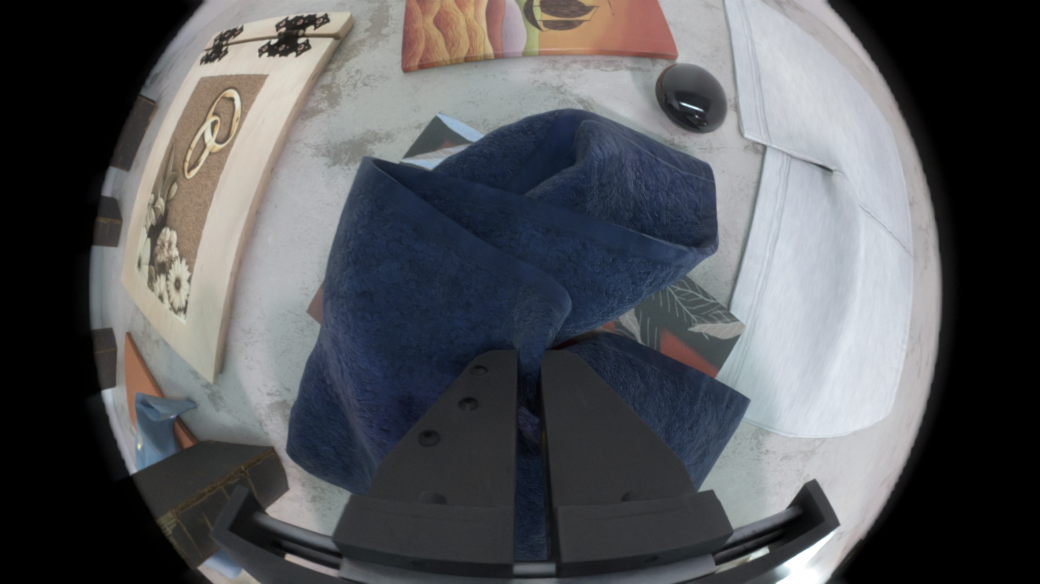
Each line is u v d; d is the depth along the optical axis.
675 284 0.173
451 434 0.086
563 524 0.054
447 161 0.160
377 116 0.202
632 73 0.199
